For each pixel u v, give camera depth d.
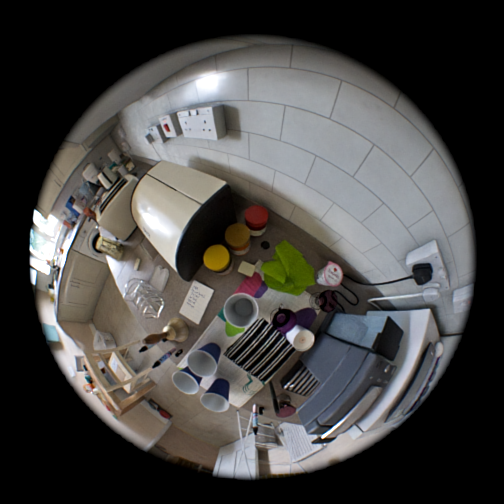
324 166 0.177
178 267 0.290
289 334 0.311
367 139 0.086
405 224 0.127
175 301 0.361
